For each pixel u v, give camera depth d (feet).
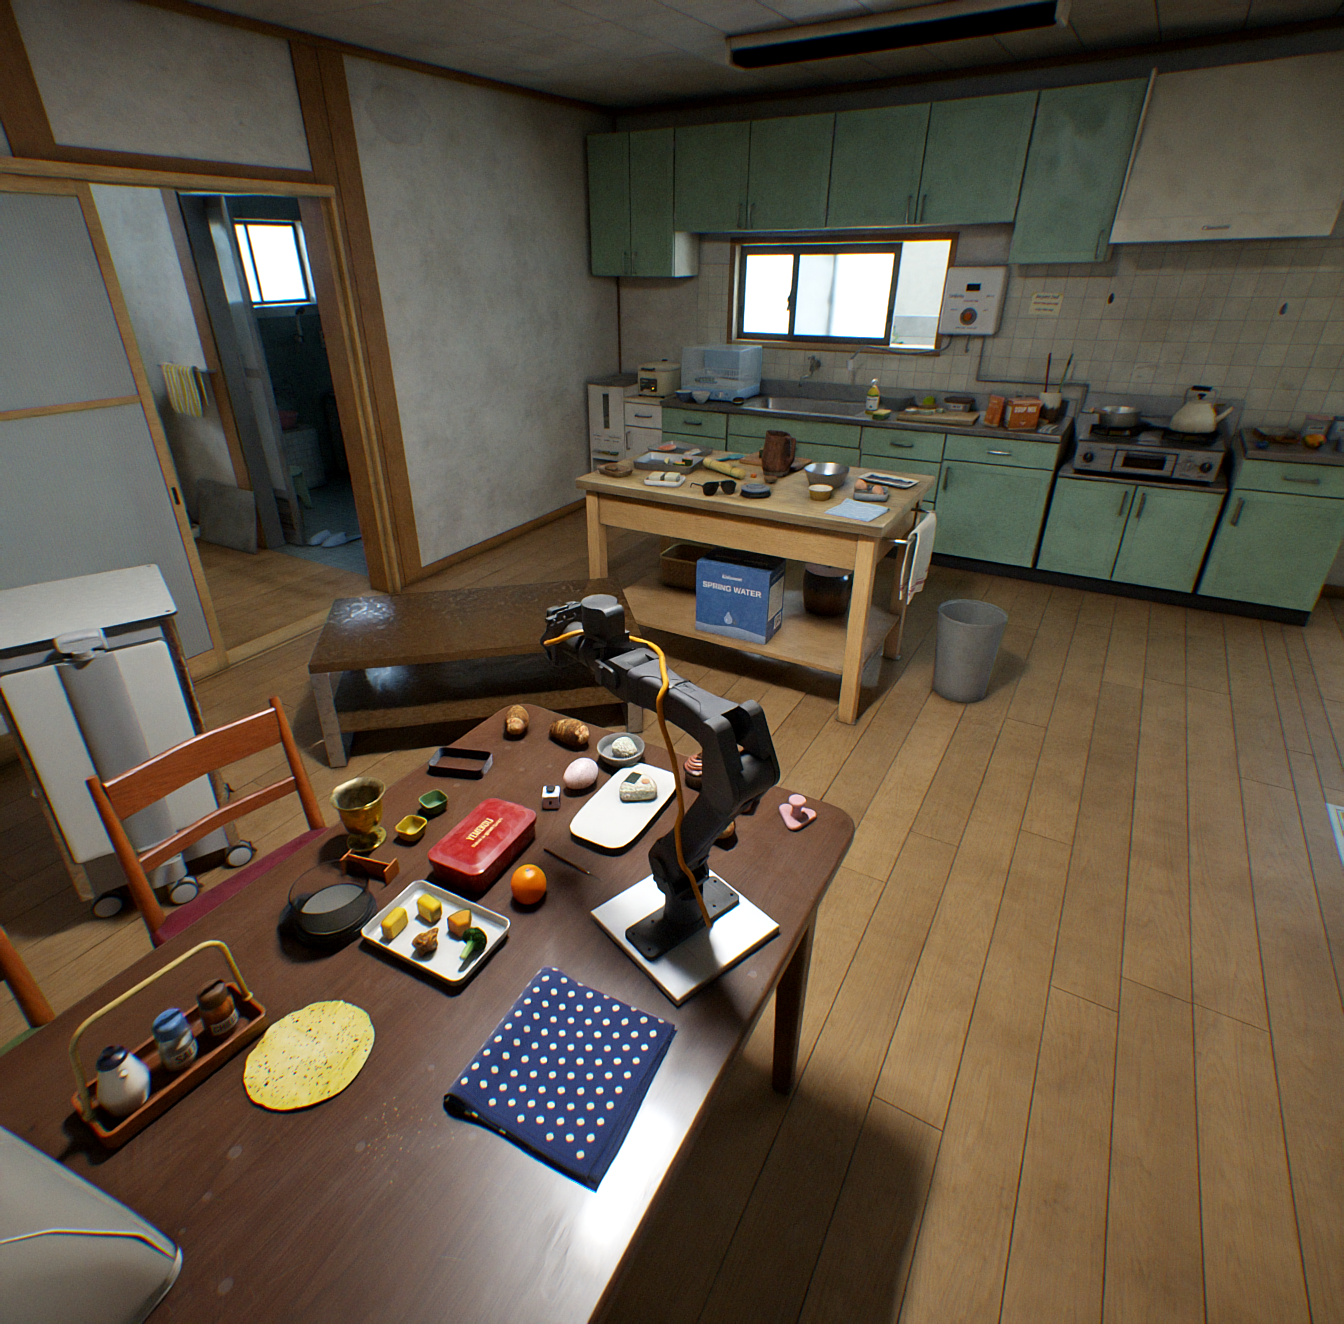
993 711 10.899
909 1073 6.188
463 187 14.260
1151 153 12.001
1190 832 8.688
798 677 11.783
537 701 10.167
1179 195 11.860
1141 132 12.053
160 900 7.883
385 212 12.990
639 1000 3.859
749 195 15.452
